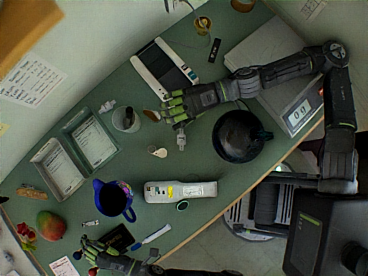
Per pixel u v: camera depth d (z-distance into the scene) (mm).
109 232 705
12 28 198
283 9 744
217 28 768
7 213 748
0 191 758
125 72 770
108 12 527
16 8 200
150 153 739
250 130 530
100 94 768
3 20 200
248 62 662
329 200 453
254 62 661
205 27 671
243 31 762
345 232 420
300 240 555
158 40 671
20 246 737
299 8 646
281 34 666
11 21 199
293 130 683
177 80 656
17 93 511
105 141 746
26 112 604
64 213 736
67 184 740
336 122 506
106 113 760
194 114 589
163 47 668
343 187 454
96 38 582
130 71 769
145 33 732
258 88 574
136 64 668
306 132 719
